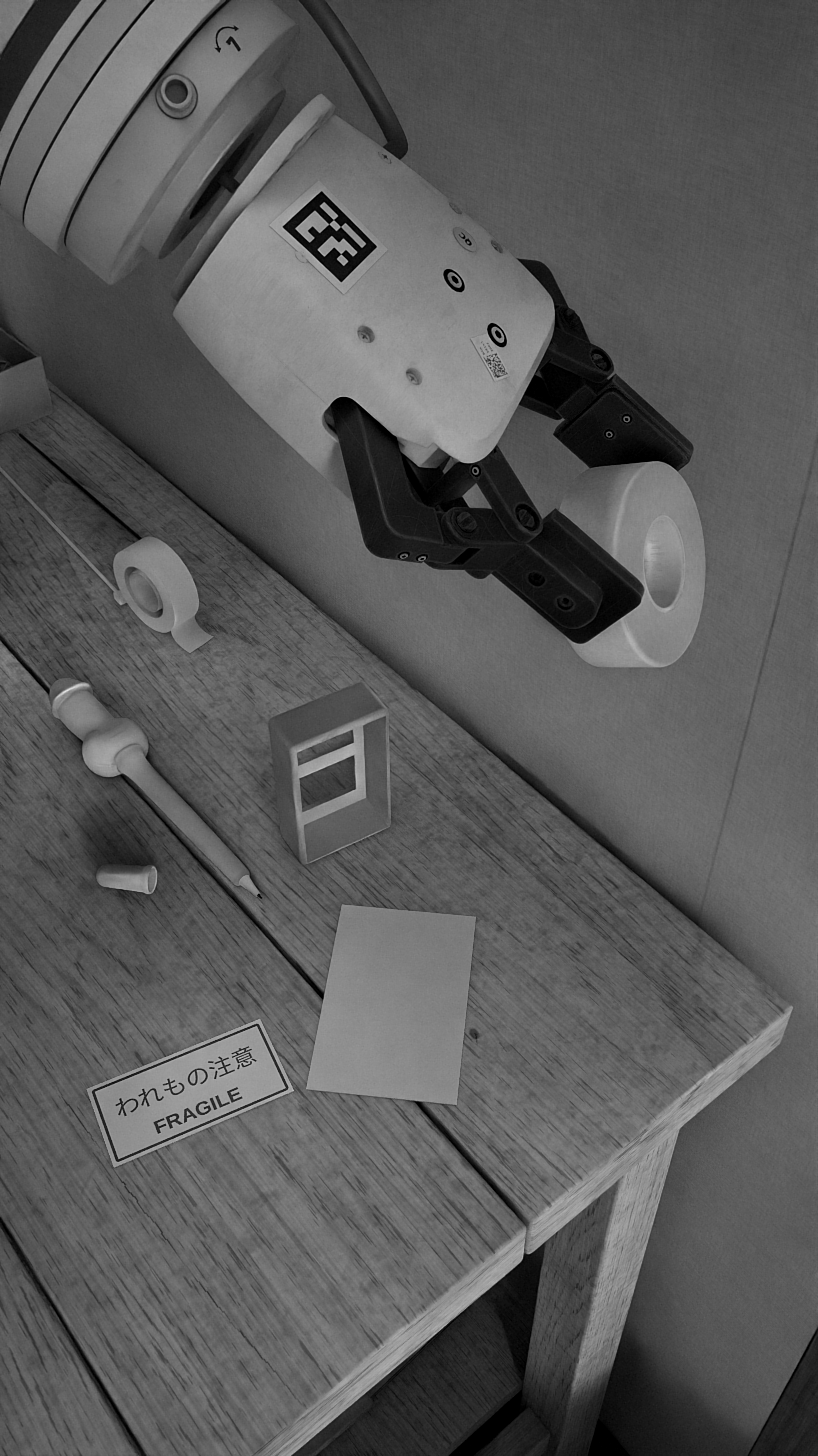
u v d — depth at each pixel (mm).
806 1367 793
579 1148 564
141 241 398
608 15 456
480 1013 612
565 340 448
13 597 828
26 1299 520
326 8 443
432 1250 533
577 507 432
